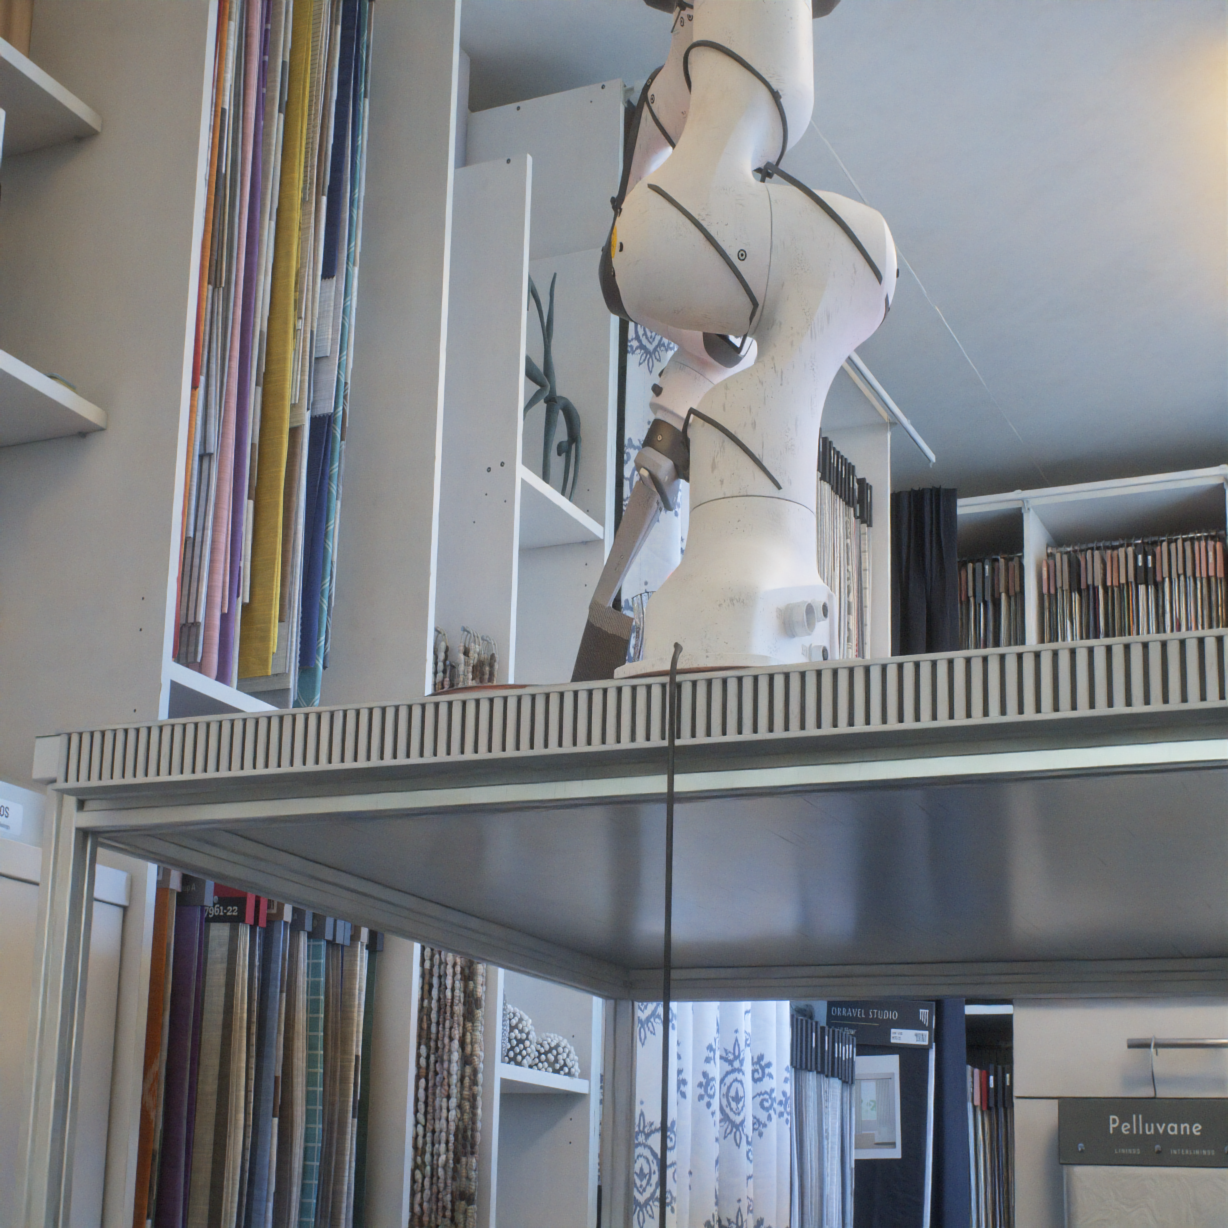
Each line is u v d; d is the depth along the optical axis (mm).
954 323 5057
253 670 2706
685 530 3737
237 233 2718
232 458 2691
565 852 2033
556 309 3772
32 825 2378
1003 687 1408
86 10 2705
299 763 1647
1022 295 4894
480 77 4070
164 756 1708
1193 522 5781
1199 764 1382
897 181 4397
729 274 1710
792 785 1501
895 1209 4844
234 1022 2617
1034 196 4435
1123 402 5478
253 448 2753
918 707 1432
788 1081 3953
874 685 1446
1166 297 4872
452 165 3188
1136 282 4804
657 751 1523
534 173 3877
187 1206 2590
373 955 2914
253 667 2707
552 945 2658
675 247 1702
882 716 1442
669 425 2298
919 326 5081
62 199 2657
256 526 2750
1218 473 5386
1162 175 4326
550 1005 3498
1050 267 4749
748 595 1576
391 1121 2889
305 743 1652
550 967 2649
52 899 1787
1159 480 5453
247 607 2731
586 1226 3389
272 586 2716
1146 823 1784
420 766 1606
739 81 1753
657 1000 2866
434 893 2313
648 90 2146
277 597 2718
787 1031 3972
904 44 3897
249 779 1679
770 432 1678
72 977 1782
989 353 5216
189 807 1736
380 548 3091
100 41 2682
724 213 1709
